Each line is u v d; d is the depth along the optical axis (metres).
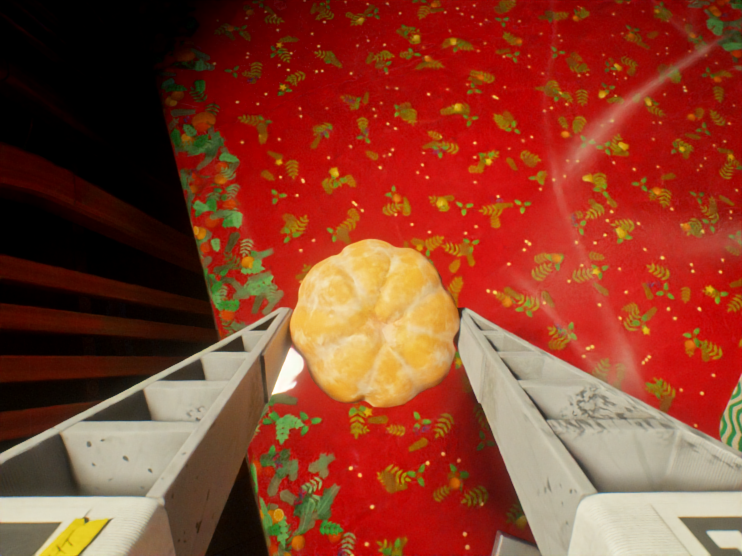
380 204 0.455
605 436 0.073
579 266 0.440
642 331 0.421
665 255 0.447
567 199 0.465
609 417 0.087
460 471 0.375
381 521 0.360
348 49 0.521
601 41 0.539
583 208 0.462
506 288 0.430
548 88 0.512
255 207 0.449
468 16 0.545
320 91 0.500
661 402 0.399
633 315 0.425
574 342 0.414
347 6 0.543
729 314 0.429
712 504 0.055
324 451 0.376
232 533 1.006
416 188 0.462
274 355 0.116
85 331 0.312
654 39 0.543
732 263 0.447
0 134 0.728
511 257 0.441
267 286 0.422
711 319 0.427
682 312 0.428
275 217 0.446
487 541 0.358
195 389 0.087
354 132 0.483
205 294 1.188
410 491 0.368
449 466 0.376
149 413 0.089
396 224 0.449
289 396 0.390
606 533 0.052
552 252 0.444
